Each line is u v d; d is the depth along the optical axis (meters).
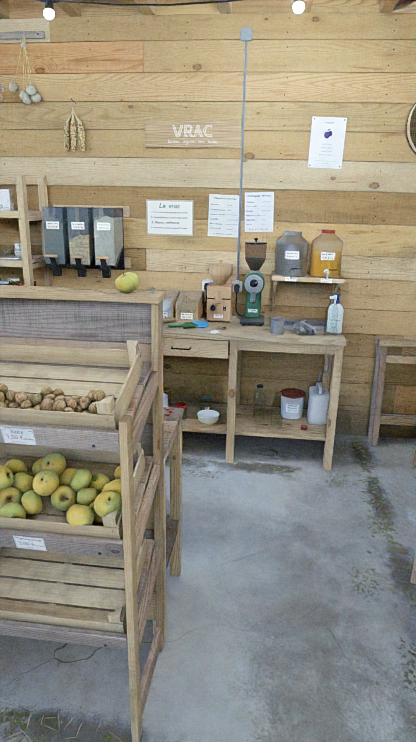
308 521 2.767
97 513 1.370
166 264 3.594
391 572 2.390
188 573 2.359
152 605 1.932
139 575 1.640
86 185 3.493
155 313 1.537
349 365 3.666
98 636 1.471
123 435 1.264
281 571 2.384
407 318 3.519
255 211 3.415
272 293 3.572
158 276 3.626
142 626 1.562
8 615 1.502
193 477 3.184
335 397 3.153
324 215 3.379
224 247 3.515
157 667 1.873
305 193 3.350
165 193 3.450
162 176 3.419
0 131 3.444
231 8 3.066
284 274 3.292
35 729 1.633
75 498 1.482
